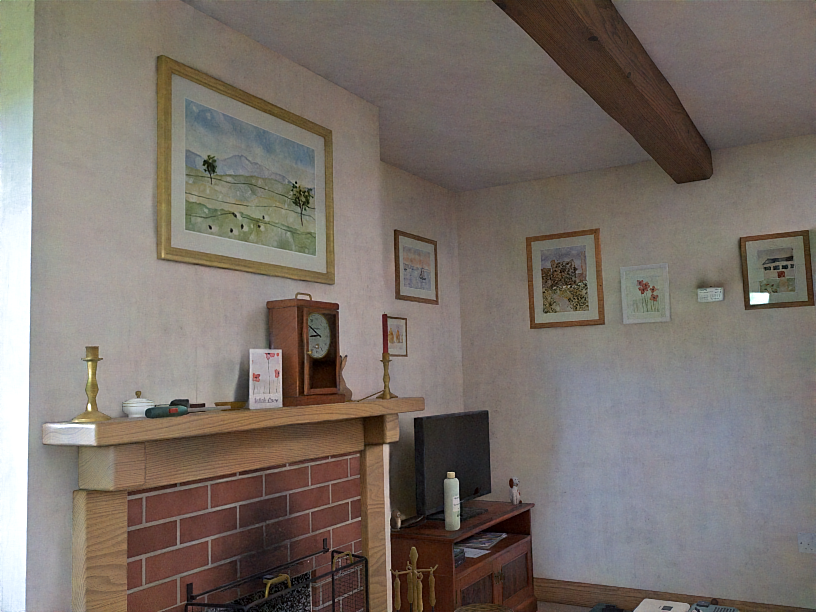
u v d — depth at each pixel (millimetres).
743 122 3392
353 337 2790
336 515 2585
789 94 3058
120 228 1921
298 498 2417
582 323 4083
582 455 4055
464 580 3285
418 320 4039
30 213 1713
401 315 3889
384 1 2201
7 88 1791
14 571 1660
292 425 2382
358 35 2415
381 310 2971
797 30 2474
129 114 1972
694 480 3762
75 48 1844
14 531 1669
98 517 1749
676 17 2357
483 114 3185
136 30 2012
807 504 3506
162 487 1950
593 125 3371
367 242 2919
